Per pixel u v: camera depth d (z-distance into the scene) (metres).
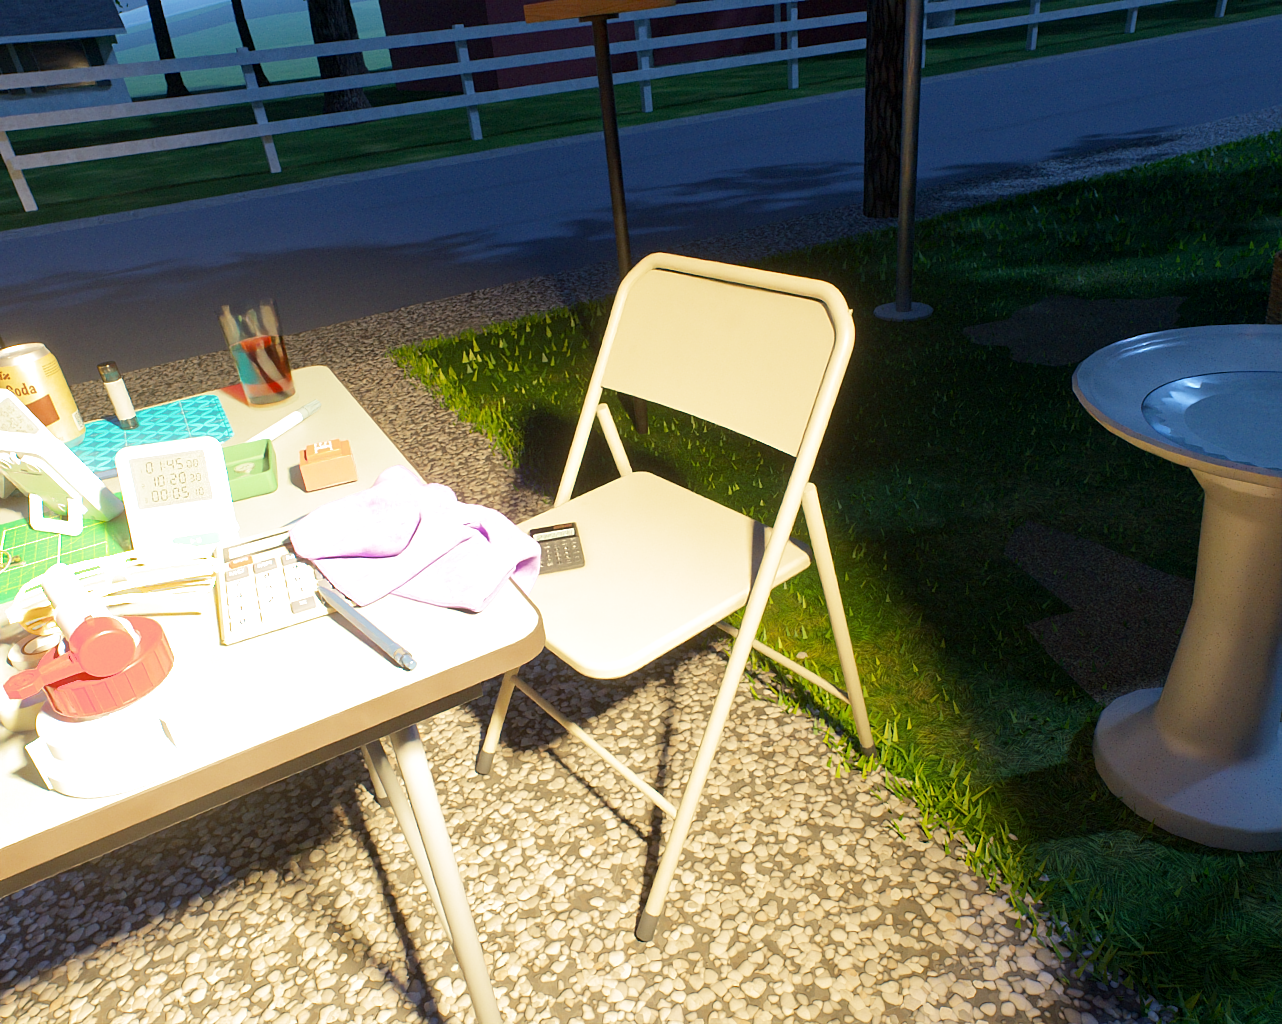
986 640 1.709
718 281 1.269
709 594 1.165
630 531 1.327
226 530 0.812
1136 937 1.164
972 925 1.199
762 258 4.339
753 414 1.194
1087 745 1.455
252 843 1.448
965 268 3.924
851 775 1.449
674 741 1.553
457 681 0.645
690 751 1.531
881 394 2.794
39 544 0.873
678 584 1.192
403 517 0.757
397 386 3.309
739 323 1.232
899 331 3.289
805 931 1.215
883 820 1.364
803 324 1.148
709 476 2.421
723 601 1.149
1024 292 3.548
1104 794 1.366
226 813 1.511
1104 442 2.368
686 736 1.564
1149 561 1.881
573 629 1.127
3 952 1.319
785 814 1.393
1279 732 1.337
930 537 2.046
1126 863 1.259
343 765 1.585
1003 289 3.608
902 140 3.166
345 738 0.678
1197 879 1.228
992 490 2.205
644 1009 1.142
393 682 0.633
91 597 0.580
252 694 0.637
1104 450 2.329
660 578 1.209
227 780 0.585
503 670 0.661
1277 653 1.204
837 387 1.096
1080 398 1.134
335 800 1.513
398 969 1.225
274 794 1.539
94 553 0.844
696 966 1.186
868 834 1.344
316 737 0.606
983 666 1.646
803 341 1.144
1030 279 3.691
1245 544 1.140
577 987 1.177
